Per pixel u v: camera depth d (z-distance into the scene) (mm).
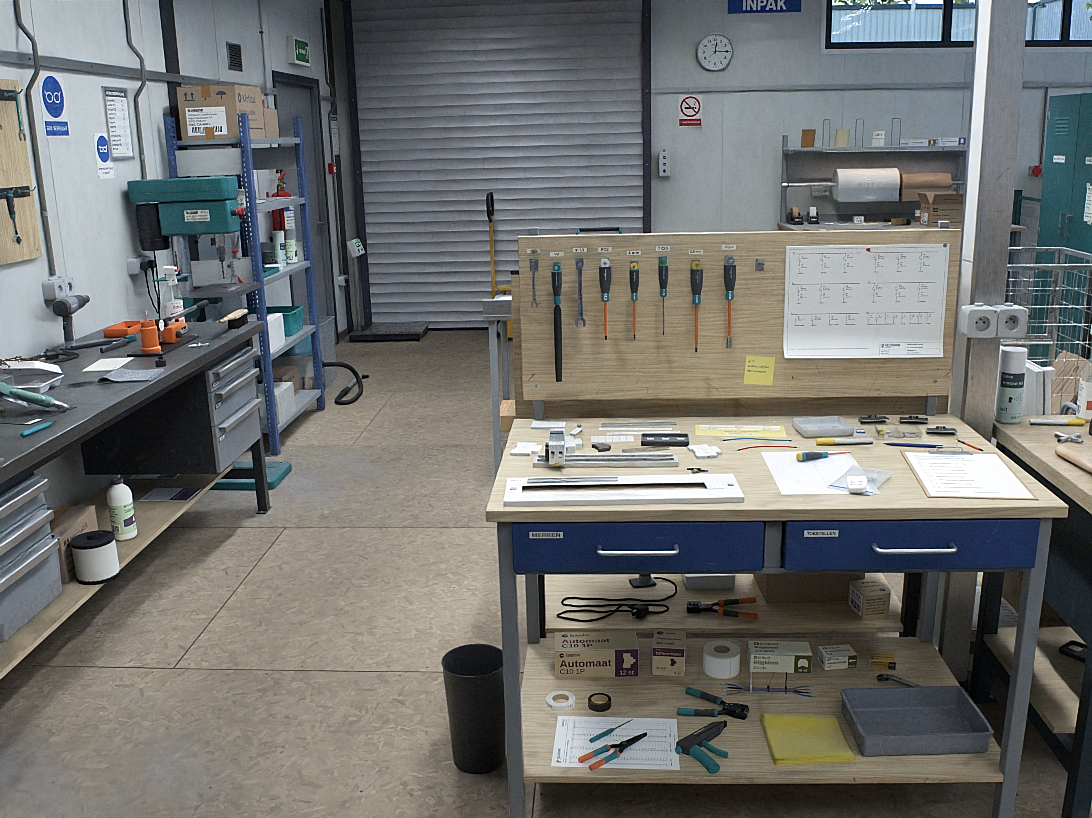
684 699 2547
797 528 2040
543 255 2581
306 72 7530
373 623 3469
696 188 8417
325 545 4158
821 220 8393
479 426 5837
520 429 2632
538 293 2608
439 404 6349
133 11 4694
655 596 3173
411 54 8200
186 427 3927
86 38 4255
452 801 2512
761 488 2146
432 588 3733
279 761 2691
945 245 2515
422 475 5005
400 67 8232
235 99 4969
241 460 5318
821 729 2373
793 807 2449
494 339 4595
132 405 3137
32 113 3807
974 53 2490
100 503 4051
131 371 3415
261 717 2904
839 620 2977
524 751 2346
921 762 2252
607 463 2309
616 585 3259
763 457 2348
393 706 2950
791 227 7888
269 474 4937
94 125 4334
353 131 8368
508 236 8560
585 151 8336
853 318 2579
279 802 2518
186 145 5203
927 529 2026
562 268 2587
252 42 6346
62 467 4061
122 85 4592
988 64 2400
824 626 2944
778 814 2425
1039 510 1998
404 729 2831
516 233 8550
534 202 8472
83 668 3195
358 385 6674
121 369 3408
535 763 2299
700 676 2654
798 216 8085
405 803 2507
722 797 2497
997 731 2727
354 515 4488
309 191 7802
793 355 2593
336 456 5345
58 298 3942
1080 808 2236
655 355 2635
